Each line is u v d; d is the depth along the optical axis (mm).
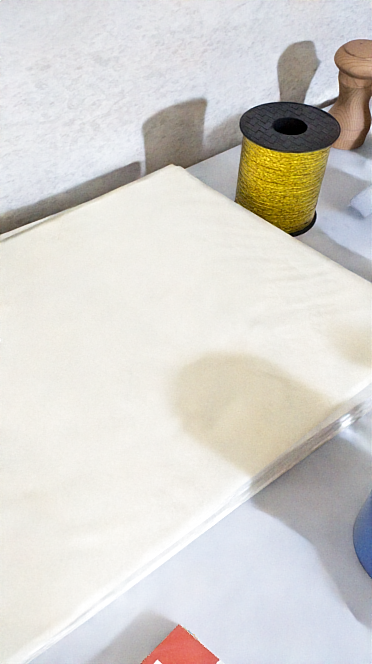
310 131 525
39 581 335
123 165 620
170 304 474
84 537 352
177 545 371
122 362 435
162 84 584
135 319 462
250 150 528
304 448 418
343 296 486
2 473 376
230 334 455
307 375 433
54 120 534
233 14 583
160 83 582
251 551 385
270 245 523
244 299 480
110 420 403
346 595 370
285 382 428
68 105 533
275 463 391
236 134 701
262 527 396
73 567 341
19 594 330
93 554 346
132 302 474
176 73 586
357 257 569
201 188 572
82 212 543
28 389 417
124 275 493
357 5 688
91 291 480
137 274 494
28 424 399
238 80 646
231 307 474
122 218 540
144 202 555
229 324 462
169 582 371
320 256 516
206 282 491
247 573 376
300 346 450
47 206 592
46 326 455
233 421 406
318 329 462
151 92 582
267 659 345
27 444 390
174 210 550
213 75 619
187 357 440
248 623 358
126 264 501
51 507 363
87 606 327
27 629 319
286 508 405
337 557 385
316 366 438
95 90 541
